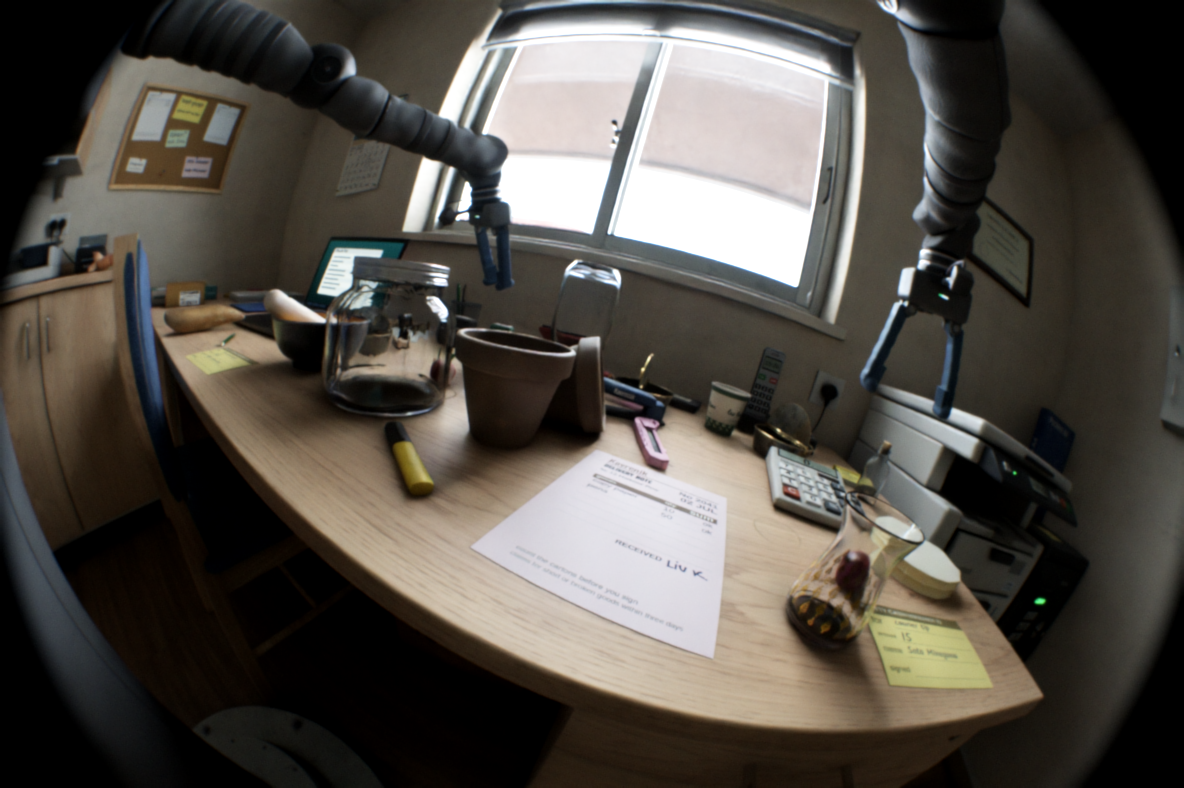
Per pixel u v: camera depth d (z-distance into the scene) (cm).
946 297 26.0
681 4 54.3
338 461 21.7
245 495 39.5
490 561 18.0
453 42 69.5
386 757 40.3
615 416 51.7
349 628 67.1
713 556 23.3
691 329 79.0
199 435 48.0
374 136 31.2
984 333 54.3
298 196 102.8
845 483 48.5
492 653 12.9
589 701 12.2
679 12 54.9
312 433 23.7
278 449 19.8
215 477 38.6
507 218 54.8
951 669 11.6
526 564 18.5
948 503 35.3
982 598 31.6
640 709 11.6
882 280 62.4
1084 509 26.5
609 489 29.5
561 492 27.1
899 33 30.9
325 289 67.7
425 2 63.7
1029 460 25.5
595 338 38.7
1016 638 29.1
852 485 48.0
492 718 59.4
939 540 34.5
